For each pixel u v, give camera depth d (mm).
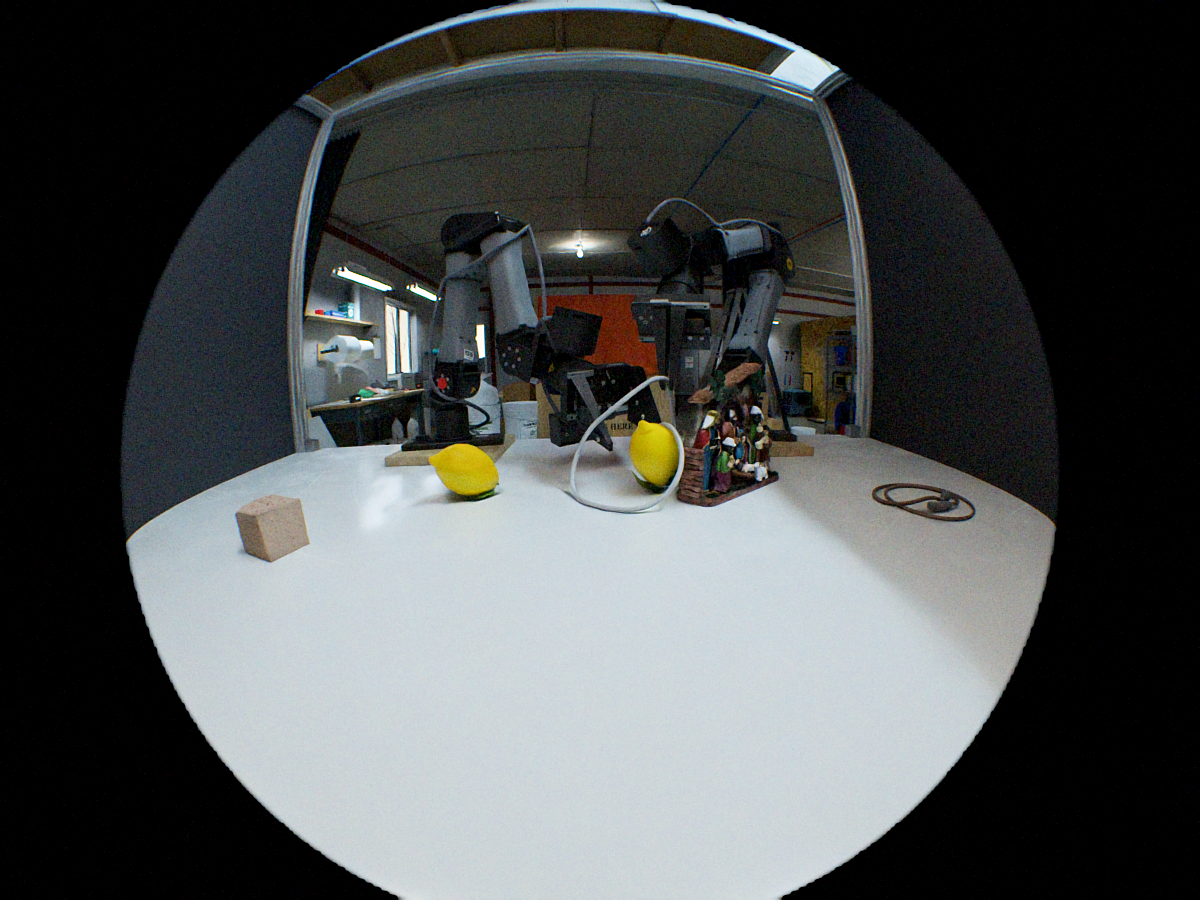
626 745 150
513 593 279
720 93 1821
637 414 563
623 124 2412
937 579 238
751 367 489
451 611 254
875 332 762
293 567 297
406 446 704
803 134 2130
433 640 222
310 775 108
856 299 777
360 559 323
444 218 4247
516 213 4388
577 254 6526
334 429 3972
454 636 228
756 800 111
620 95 1986
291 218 684
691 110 2121
